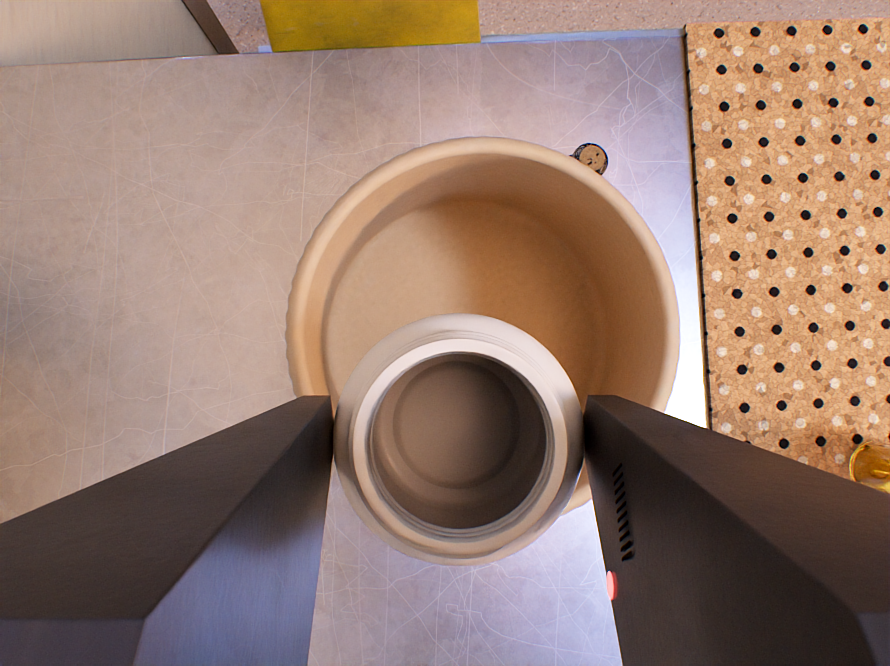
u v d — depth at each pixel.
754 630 0.066
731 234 0.401
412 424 0.201
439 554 0.120
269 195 0.400
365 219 0.294
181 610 0.056
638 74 0.407
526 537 0.134
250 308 0.398
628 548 0.109
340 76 0.403
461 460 0.201
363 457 0.119
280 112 0.401
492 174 0.292
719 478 0.082
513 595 0.397
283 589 0.094
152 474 0.084
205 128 0.400
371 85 0.403
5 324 0.394
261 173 0.400
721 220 0.401
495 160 0.264
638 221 0.252
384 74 0.403
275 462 0.090
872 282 0.402
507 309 0.370
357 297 0.368
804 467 0.087
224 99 0.401
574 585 0.397
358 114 0.402
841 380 0.400
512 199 0.342
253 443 0.099
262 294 0.398
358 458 0.119
